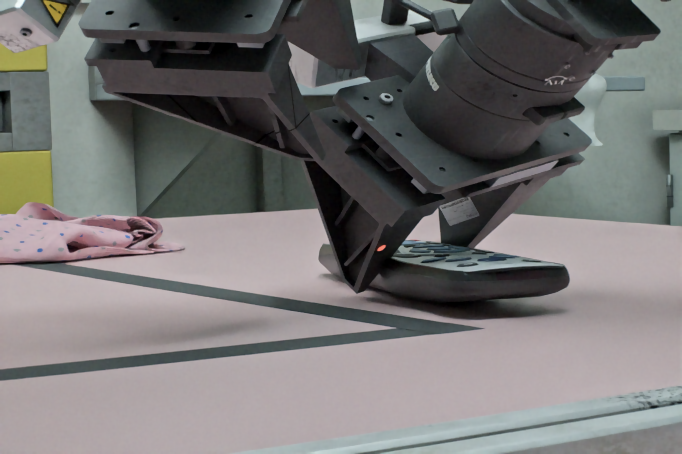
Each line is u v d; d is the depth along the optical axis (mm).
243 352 629
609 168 2076
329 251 866
